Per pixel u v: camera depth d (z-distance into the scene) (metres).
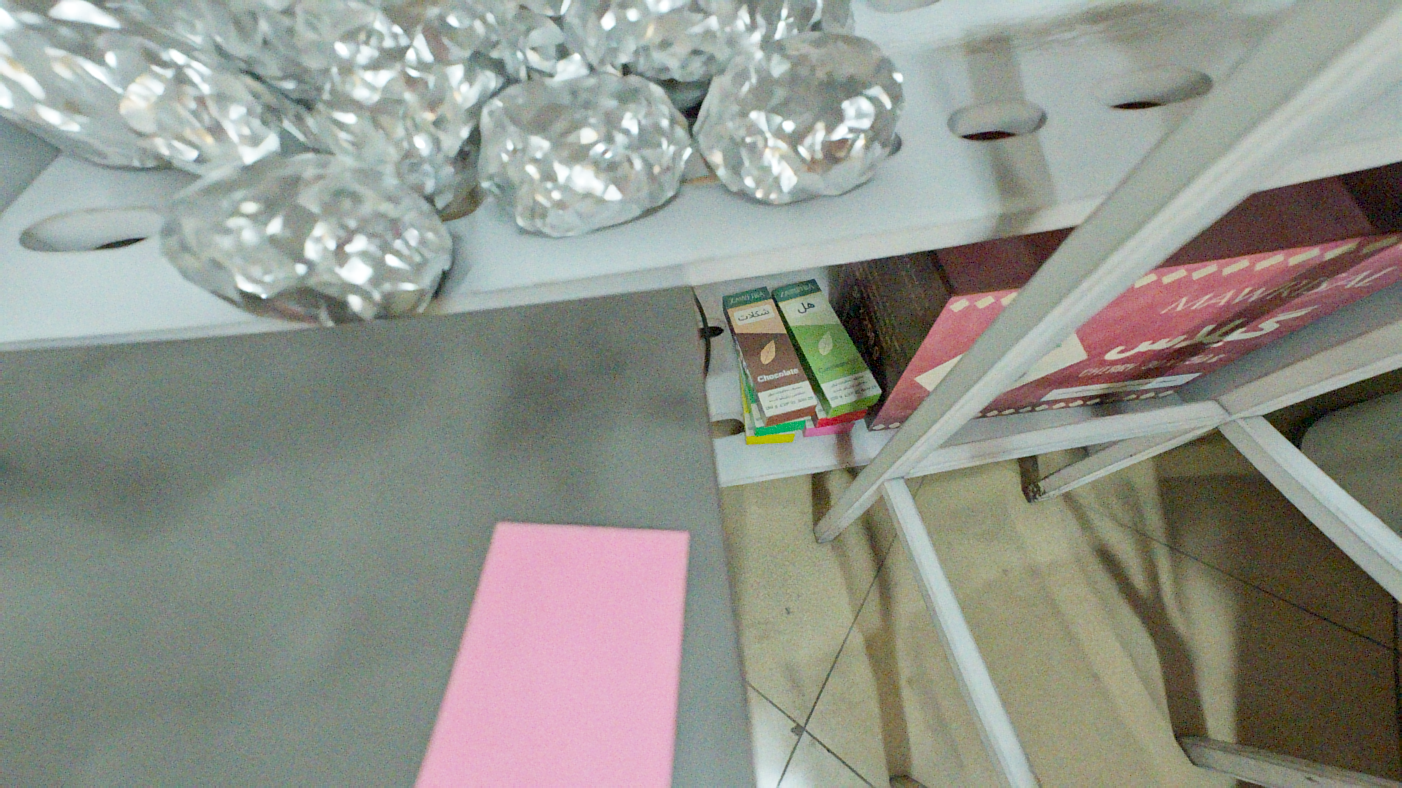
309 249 0.173
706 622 0.126
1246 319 0.404
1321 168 0.237
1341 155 0.233
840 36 0.224
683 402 0.161
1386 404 0.591
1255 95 0.127
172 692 0.128
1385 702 0.526
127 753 0.122
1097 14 0.299
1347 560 0.587
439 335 0.182
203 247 0.174
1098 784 0.494
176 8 0.202
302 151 0.226
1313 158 0.231
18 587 0.144
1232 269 0.342
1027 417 0.529
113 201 0.260
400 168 0.207
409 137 0.199
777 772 0.506
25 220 0.253
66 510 0.154
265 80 0.221
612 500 0.145
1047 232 0.349
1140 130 0.246
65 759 0.123
